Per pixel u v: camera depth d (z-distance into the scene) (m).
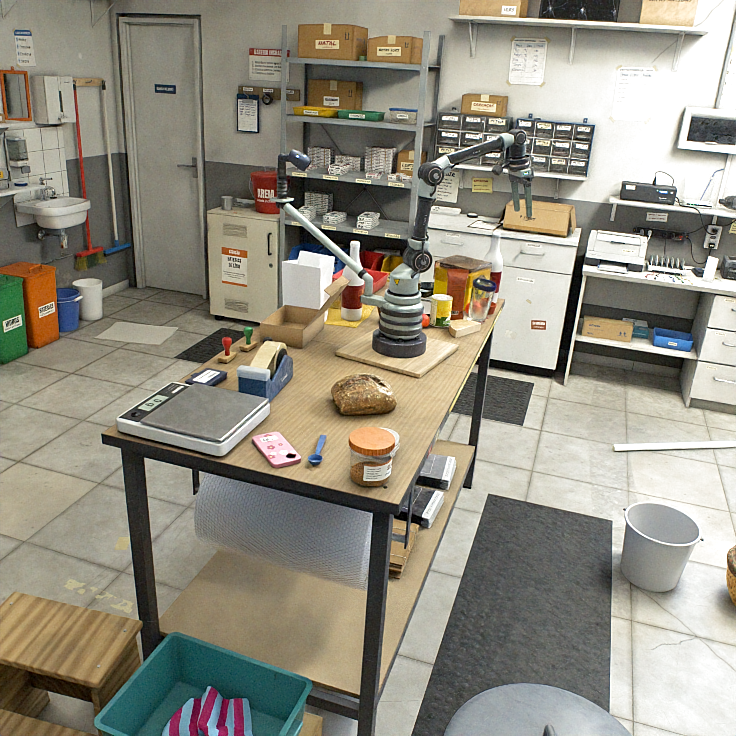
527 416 3.892
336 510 1.829
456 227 4.187
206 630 1.989
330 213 4.616
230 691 1.704
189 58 4.865
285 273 2.408
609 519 3.009
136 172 5.305
